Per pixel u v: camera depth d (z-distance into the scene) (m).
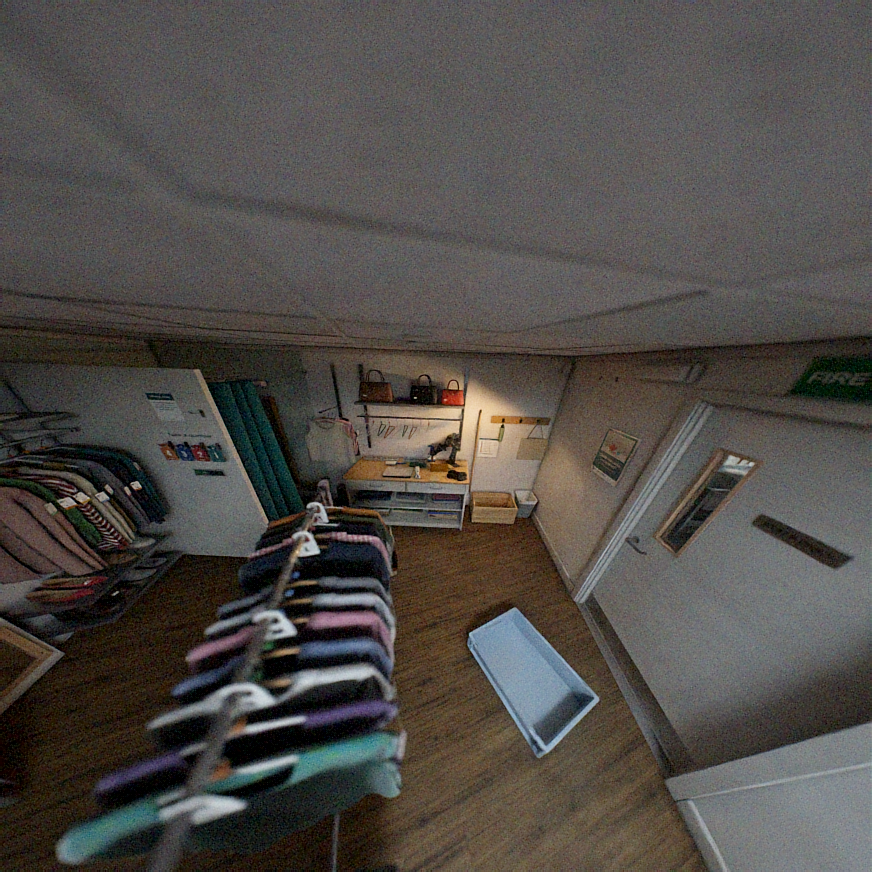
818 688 0.726
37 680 1.351
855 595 0.674
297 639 0.664
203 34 0.089
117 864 0.875
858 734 0.614
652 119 0.110
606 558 1.640
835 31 0.080
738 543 0.947
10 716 1.215
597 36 0.084
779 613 0.820
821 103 0.101
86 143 0.135
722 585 0.990
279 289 0.411
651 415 1.334
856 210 0.166
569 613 1.834
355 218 0.202
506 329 0.778
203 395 1.389
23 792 1.009
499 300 0.424
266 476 1.954
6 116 0.124
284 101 0.111
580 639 1.661
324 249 0.259
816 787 0.682
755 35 0.082
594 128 0.116
